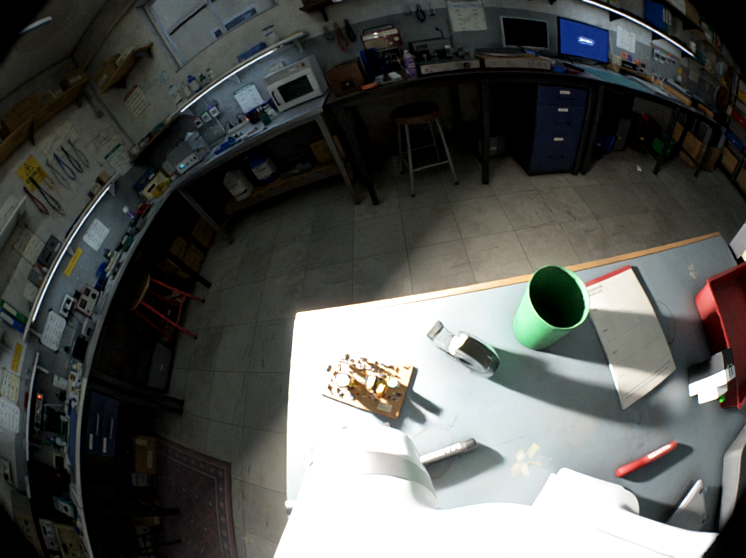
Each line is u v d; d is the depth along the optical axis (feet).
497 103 4.883
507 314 1.065
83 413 1.805
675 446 0.314
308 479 0.319
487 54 2.696
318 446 0.913
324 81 4.338
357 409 1.047
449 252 4.293
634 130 3.693
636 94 1.967
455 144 6.090
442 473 0.791
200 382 4.391
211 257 6.717
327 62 4.165
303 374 1.215
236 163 6.358
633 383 0.632
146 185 4.965
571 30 2.149
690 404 0.374
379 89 3.186
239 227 7.025
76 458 1.209
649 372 0.607
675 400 0.454
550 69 2.442
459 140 5.822
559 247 3.631
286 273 5.231
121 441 3.261
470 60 2.752
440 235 4.548
